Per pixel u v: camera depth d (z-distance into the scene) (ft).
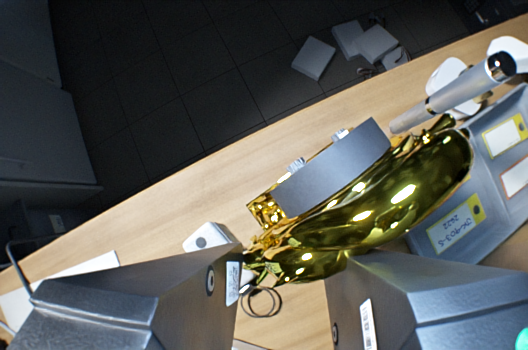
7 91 2.480
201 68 4.018
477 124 0.690
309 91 3.905
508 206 0.667
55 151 3.098
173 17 4.122
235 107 3.947
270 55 3.976
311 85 3.910
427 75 0.722
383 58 3.754
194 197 0.731
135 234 0.733
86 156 3.808
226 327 0.267
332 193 0.329
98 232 0.739
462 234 0.664
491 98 0.706
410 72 0.725
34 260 0.746
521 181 0.661
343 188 0.323
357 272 0.203
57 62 4.184
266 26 4.018
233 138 3.912
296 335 0.690
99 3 4.256
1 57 2.527
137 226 0.734
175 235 0.727
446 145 0.194
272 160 0.728
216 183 0.731
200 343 0.176
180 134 3.959
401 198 0.191
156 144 3.969
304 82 3.919
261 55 3.990
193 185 0.734
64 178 3.091
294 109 3.898
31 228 2.275
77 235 0.743
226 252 0.292
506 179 0.666
